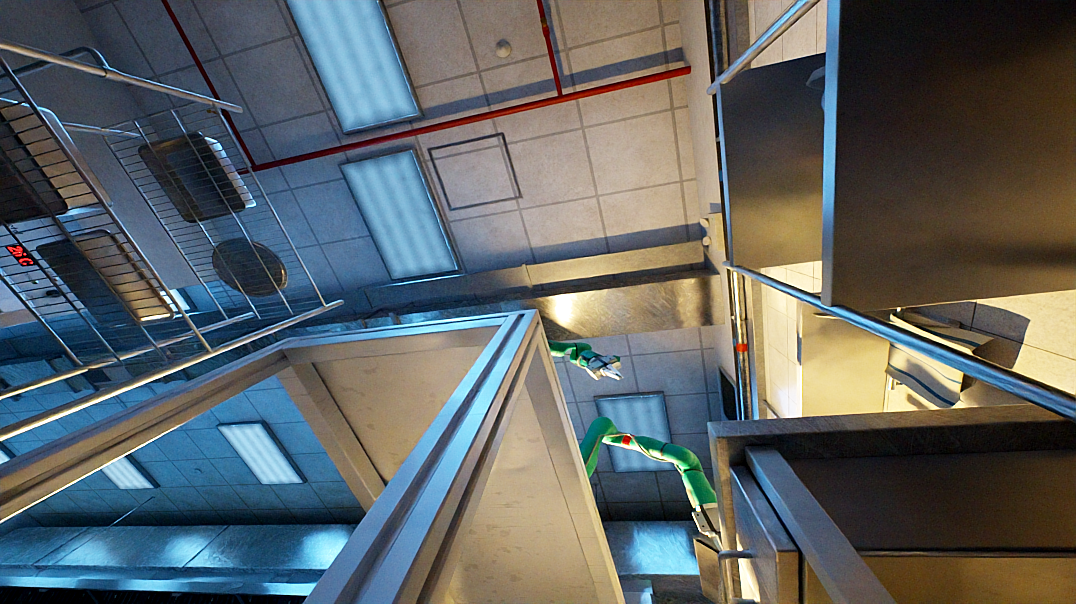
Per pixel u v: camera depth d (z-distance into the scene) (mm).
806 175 838
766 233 900
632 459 3588
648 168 2527
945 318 862
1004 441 443
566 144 2526
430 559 155
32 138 752
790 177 843
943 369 790
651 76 2186
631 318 2655
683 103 2343
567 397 3432
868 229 515
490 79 2417
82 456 320
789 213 875
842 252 532
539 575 738
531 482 628
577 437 3623
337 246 3062
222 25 2473
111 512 5270
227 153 2841
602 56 2291
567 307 2680
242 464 4442
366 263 3096
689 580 3104
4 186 850
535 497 643
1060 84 426
